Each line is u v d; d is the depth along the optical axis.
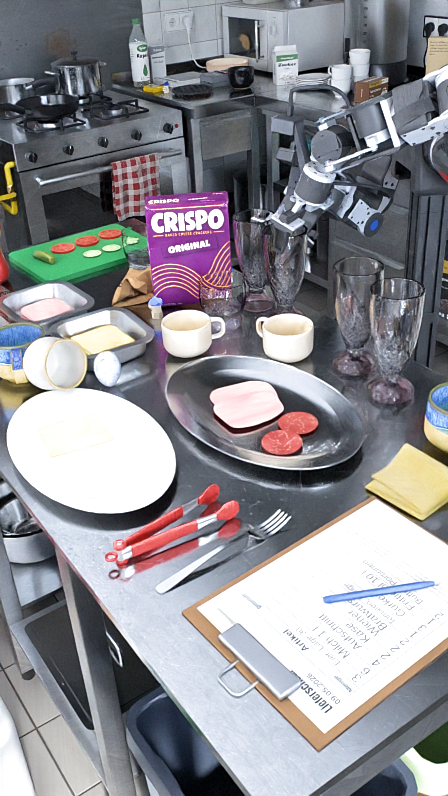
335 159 1.299
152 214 1.505
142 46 3.424
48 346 1.274
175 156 3.240
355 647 0.851
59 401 1.297
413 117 1.190
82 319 1.498
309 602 0.909
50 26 3.369
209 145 3.282
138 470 1.137
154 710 1.267
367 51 3.129
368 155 1.287
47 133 2.959
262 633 0.874
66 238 1.949
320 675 0.823
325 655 0.844
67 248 1.875
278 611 0.900
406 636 0.860
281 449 1.163
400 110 1.202
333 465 1.106
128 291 1.605
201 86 3.385
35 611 2.104
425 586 0.914
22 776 1.562
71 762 1.725
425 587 0.915
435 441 1.128
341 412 1.228
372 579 0.935
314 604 0.906
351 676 0.820
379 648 0.848
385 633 0.865
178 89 3.346
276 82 3.391
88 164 3.036
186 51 3.776
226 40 3.777
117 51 3.582
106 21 3.498
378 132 1.249
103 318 1.520
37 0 3.296
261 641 0.865
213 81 3.412
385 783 1.175
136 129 3.097
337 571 0.949
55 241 1.935
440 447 1.126
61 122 2.961
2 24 3.257
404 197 2.810
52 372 1.356
